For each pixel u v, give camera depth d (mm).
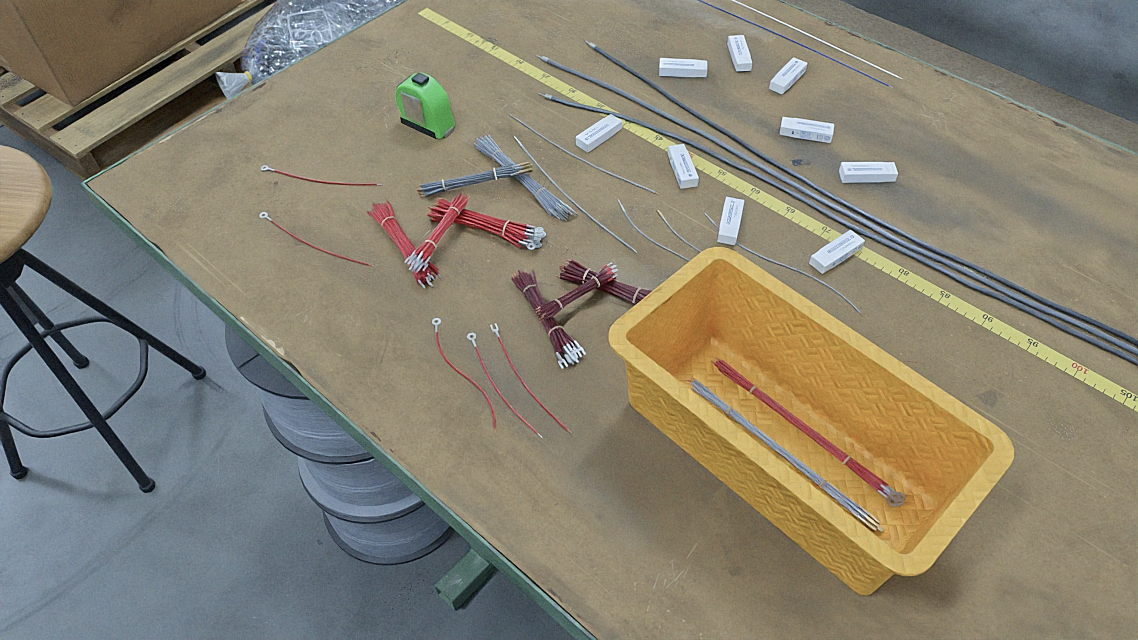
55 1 2195
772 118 1137
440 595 1634
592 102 1161
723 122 1133
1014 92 2547
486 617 1610
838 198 1035
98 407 1906
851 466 808
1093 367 887
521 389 877
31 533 1723
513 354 905
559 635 1588
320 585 1651
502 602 1627
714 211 1032
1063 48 2686
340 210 1039
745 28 1264
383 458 844
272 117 1149
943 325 922
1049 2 2843
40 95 2594
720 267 840
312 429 1301
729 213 1008
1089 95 2542
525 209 1037
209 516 1742
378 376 889
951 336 913
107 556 1692
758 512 791
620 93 1167
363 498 1502
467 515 793
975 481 683
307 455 1366
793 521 743
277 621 1610
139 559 1687
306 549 1696
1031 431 841
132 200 1054
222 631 1599
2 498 1772
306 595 1640
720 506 796
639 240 1004
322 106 1162
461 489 809
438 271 977
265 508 1752
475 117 1145
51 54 2247
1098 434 838
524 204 1042
